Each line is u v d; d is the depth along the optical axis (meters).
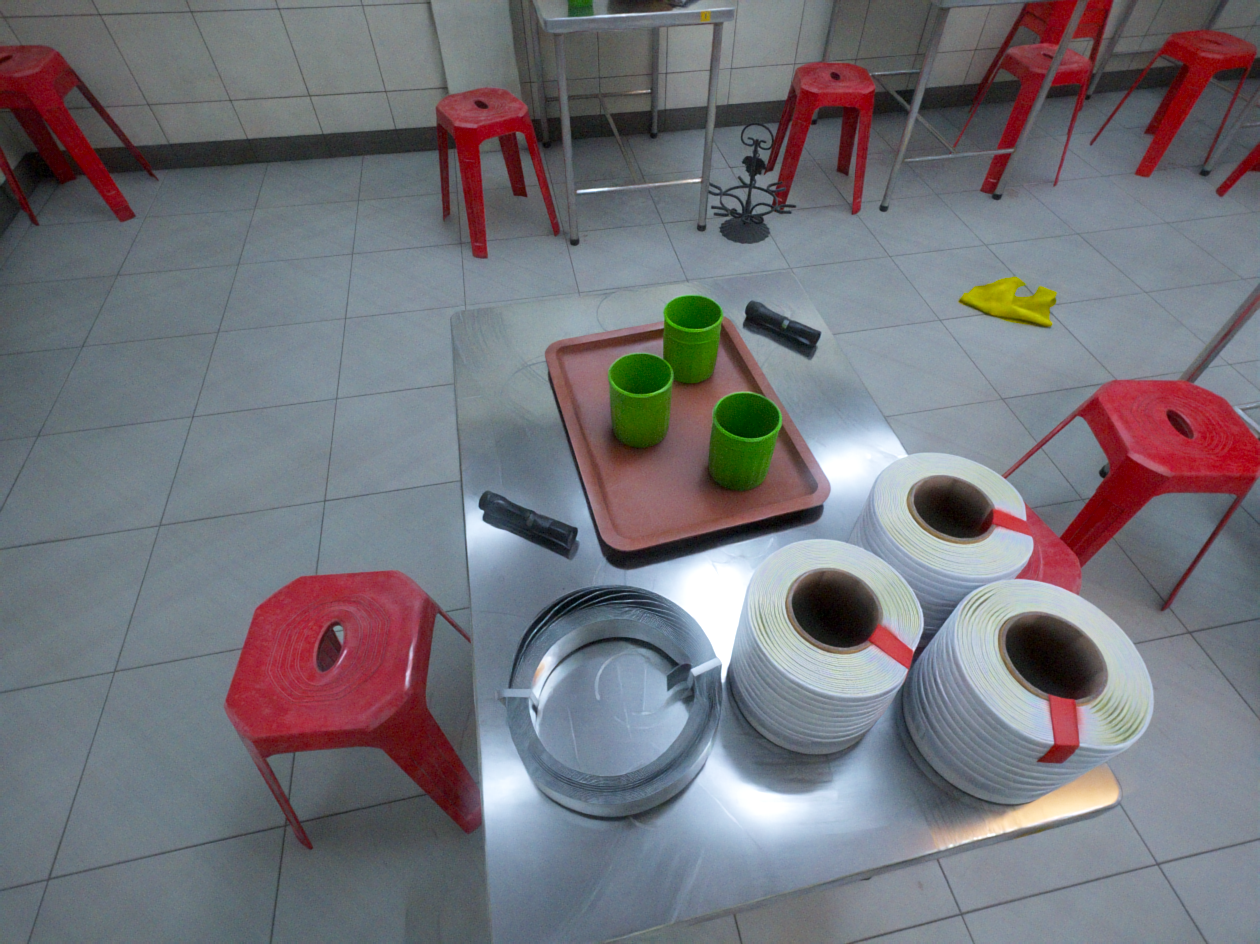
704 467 0.887
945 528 0.741
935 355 2.201
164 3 2.503
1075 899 1.234
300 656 1.036
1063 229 2.703
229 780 1.343
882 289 2.432
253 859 1.256
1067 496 1.831
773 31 2.995
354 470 1.856
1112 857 1.278
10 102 2.335
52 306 2.297
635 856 0.600
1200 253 2.599
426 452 1.902
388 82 2.833
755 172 2.505
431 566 1.663
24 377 2.074
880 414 0.961
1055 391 2.098
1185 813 1.329
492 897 0.579
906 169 3.014
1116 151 3.139
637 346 1.042
